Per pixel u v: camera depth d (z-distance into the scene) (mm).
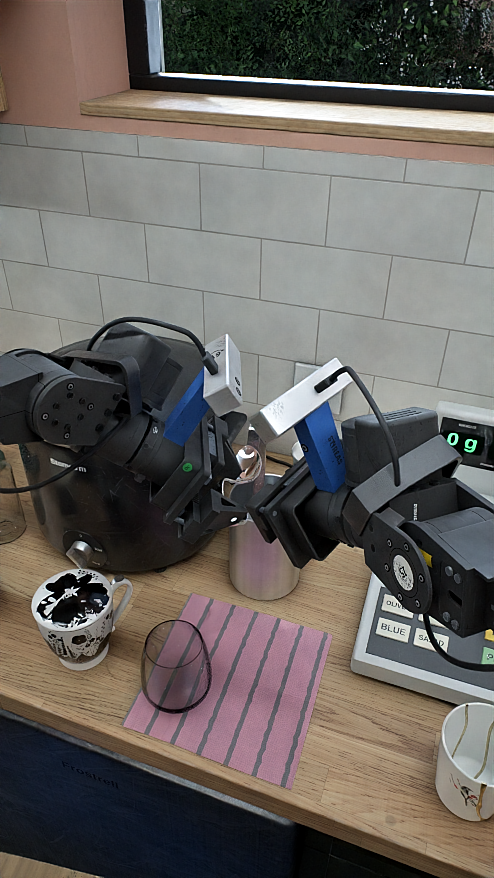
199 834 813
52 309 1187
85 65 957
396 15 4493
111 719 758
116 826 897
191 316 1090
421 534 407
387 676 784
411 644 789
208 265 1025
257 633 859
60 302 1171
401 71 4701
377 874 792
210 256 1015
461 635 387
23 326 1235
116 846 942
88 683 797
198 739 737
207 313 1076
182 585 928
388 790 695
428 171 838
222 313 1066
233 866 832
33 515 1045
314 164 883
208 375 546
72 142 989
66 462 821
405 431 451
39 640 848
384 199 877
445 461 446
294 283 991
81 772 834
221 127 907
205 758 721
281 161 896
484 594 380
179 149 937
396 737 744
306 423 499
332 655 834
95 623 754
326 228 926
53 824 985
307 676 806
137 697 780
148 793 797
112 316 1148
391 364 1010
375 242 913
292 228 944
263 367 1097
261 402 1139
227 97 1013
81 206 1046
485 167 813
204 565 960
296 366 1059
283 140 888
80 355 559
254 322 1054
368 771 711
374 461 455
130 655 830
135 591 918
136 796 815
